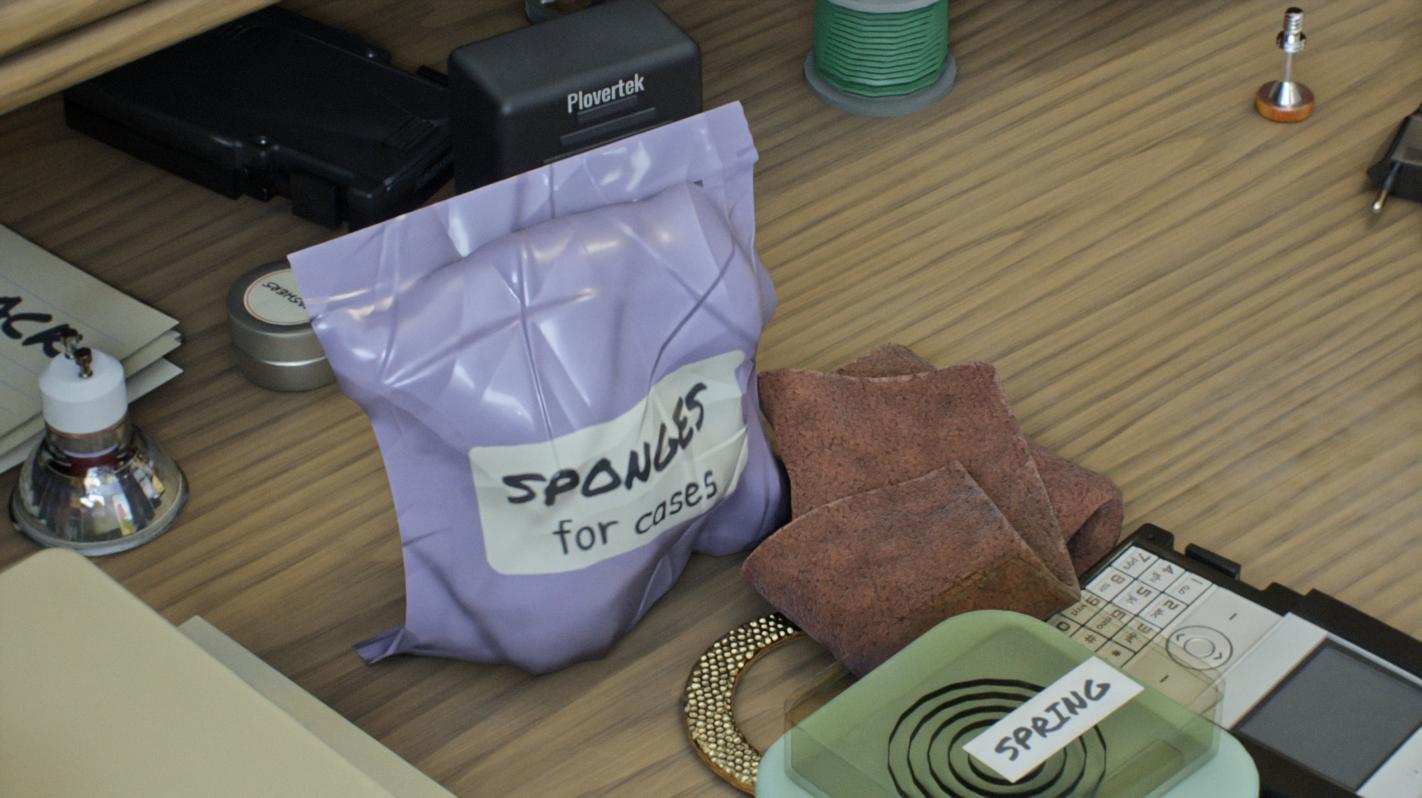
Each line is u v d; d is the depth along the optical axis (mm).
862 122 1130
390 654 923
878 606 903
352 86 1111
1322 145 1117
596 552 895
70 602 815
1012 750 767
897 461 949
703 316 897
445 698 917
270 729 780
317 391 1021
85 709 786
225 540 969
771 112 1135
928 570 903
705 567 957
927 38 1125
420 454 887
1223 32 1171
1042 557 913
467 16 1184
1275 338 1036
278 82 1111
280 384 1019
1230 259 1068
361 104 1104
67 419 951
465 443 877
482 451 876
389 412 877
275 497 983
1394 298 1051
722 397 915
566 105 1045
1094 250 1073
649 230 893
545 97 1041
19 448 997
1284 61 1121
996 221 1085
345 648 933
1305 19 1177
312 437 1004
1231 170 1106
